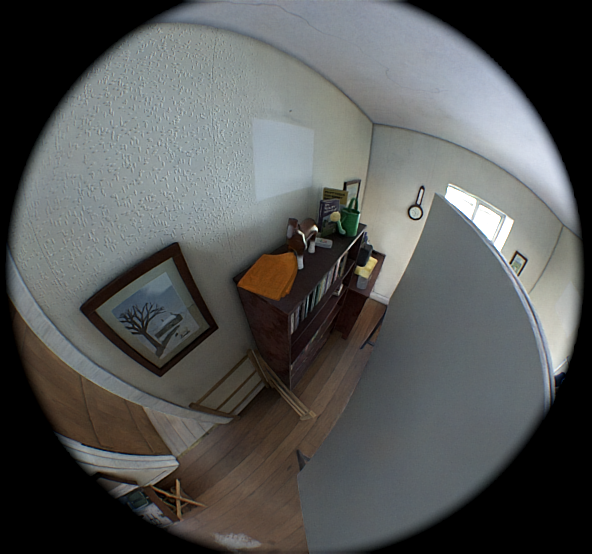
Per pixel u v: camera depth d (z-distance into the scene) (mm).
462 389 114
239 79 273
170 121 225
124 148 173
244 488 602
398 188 1517
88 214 162
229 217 522
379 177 1584
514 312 77
